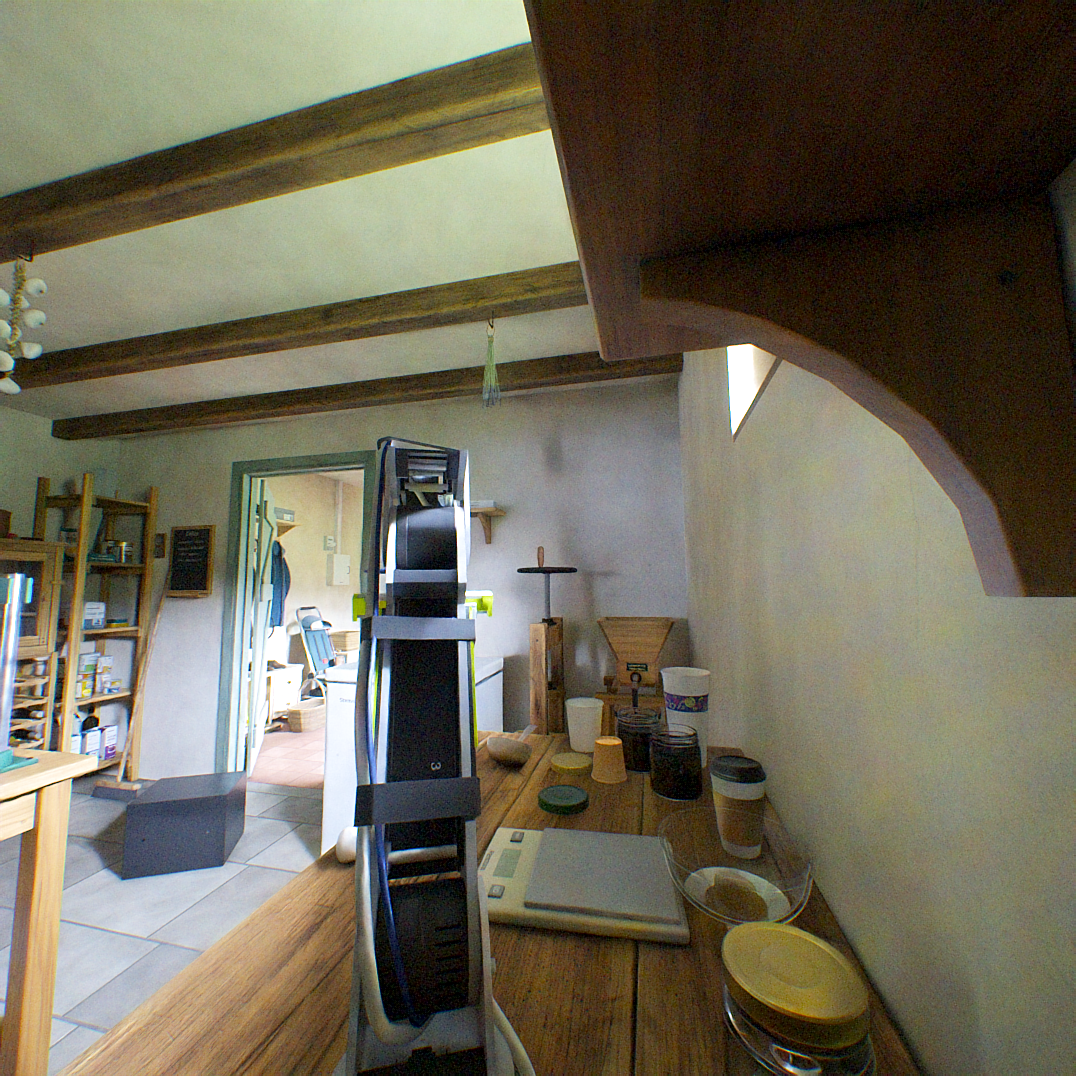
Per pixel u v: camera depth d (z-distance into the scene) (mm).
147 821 2060
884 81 158
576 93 162
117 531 3360
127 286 1711
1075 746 209
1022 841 241
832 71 155
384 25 922
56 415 2974
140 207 1222
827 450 481
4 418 2820
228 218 1400
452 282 1695
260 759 3428
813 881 542
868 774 413
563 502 2590
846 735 457
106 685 2992
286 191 1177
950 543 290
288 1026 367
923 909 334
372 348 2169
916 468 324
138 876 2033
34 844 1097
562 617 2530
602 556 2510
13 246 1358
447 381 2375
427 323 1770
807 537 550
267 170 1117
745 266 232
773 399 674
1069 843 213
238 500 3117
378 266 1615
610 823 676
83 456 3210
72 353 2134
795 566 599
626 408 2555
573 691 2479
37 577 2797
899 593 351
